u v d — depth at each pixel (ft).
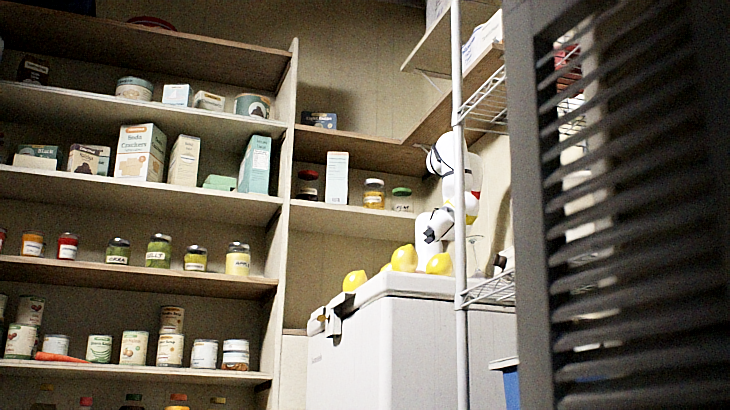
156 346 8.349
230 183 8.321
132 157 8.188
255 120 8.439
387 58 10.474
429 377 5.520
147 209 8.540
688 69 2.117
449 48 8.590
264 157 8.548
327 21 10.350
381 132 10.083
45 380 7.897
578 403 2.056
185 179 8.280
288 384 7.656
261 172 8.480
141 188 7.865
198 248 8.348
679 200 1.939
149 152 8.188
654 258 1.888
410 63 8.933
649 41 2.026
